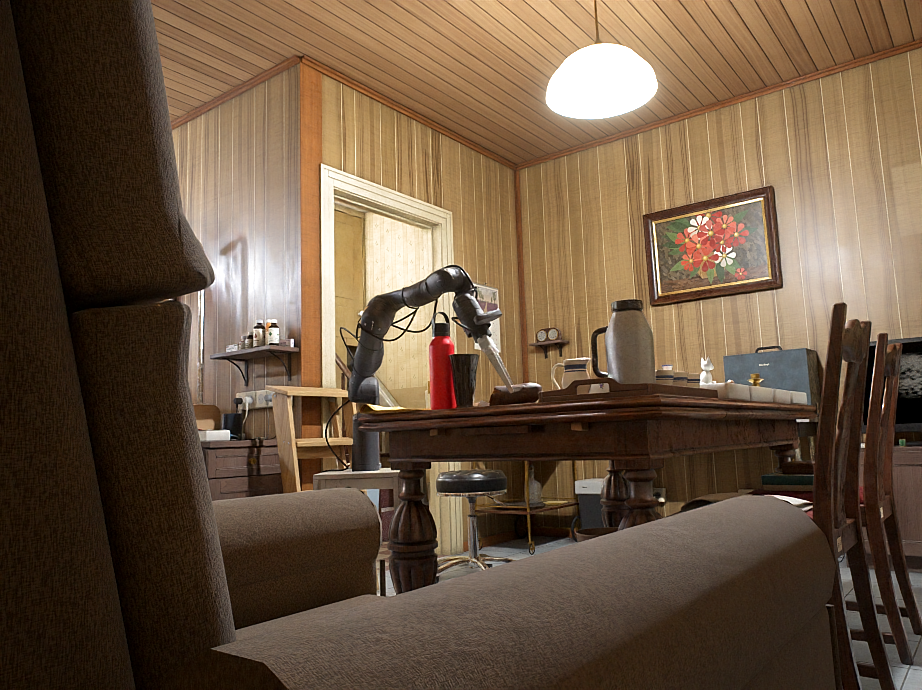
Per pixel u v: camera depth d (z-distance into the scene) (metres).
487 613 0.333
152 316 0.334
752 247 4.201
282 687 0.242
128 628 0.322
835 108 4.000
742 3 3.377
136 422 0.329
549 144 4.934
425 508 2.091
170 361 0.345
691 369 4.375
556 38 3.619
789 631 0.600
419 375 5.724
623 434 1.666
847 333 1.617
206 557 0.344
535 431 1.813
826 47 3.797
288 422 3.175
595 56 2.440
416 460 2.041
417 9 3.333
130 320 0.325
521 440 1.836
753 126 4.270
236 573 0.935
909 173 3.753
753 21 3.530
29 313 0.286
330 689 0.247
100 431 0.321
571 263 4.955
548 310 5.037
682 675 0.403
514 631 0.326
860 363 1.766
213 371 3.943
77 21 0.323
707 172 4.419
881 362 2.130
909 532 3.270
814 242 4.008
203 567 0.341
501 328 4.940
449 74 3.938
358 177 3.924
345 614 0.315
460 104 4.296
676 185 4.535
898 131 3.800
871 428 2.133
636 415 1.584
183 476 0.340
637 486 1.654
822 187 4.007
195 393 4.033
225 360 3.882
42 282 0.293
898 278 3.743
